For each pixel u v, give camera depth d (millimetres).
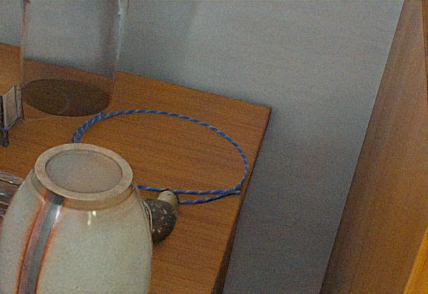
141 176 653
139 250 448
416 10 620
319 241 891
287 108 830
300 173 859
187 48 822
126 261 441
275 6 786
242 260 920
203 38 814
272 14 790
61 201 423
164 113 747
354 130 827
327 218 876
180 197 636
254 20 796
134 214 443
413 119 486
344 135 831
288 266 912
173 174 663
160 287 541
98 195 427
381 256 478
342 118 823
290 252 904
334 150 840
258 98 831
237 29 804
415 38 580
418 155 432
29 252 430
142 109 744
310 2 778
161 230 563
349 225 737
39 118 704
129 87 784
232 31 805
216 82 832
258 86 825
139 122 728
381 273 461
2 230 448
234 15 798
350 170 847
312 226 884
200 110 768
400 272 397
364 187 684
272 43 803
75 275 429
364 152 769
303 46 798
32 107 719
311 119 830
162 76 841
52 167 444
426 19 566
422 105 463
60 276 428
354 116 820
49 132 687
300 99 823
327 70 804
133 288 451
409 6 682
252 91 829
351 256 651
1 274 446
